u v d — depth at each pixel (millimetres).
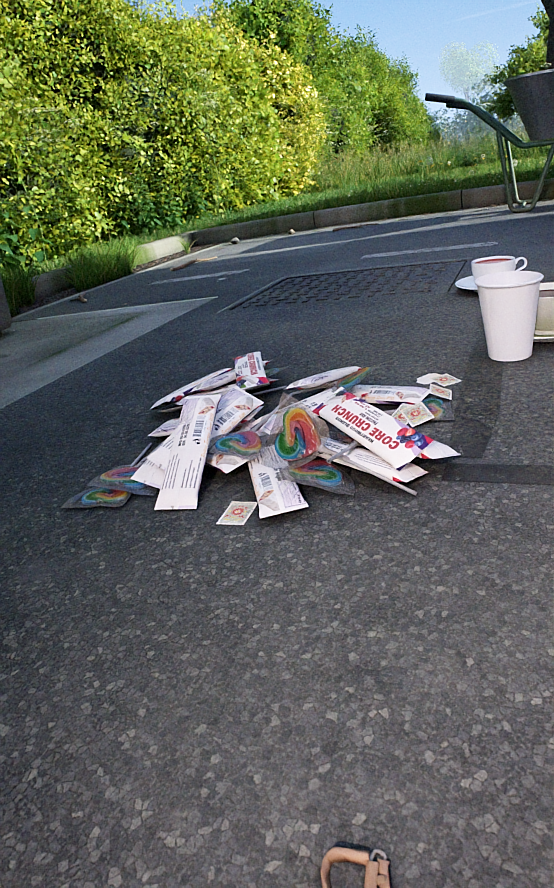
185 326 1350
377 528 462
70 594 449
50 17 3652
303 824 252
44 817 273
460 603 367
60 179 3456
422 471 526
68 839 261
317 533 471
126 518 549
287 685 330
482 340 862
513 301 713
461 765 265
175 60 4298
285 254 2381
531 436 557
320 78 8109
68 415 881
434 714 294
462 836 234
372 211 3247
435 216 2889
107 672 363
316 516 495
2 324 1740
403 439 517
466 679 311
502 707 290
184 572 452
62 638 401
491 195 2967
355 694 316
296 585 414
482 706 293
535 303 725
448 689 307
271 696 325
